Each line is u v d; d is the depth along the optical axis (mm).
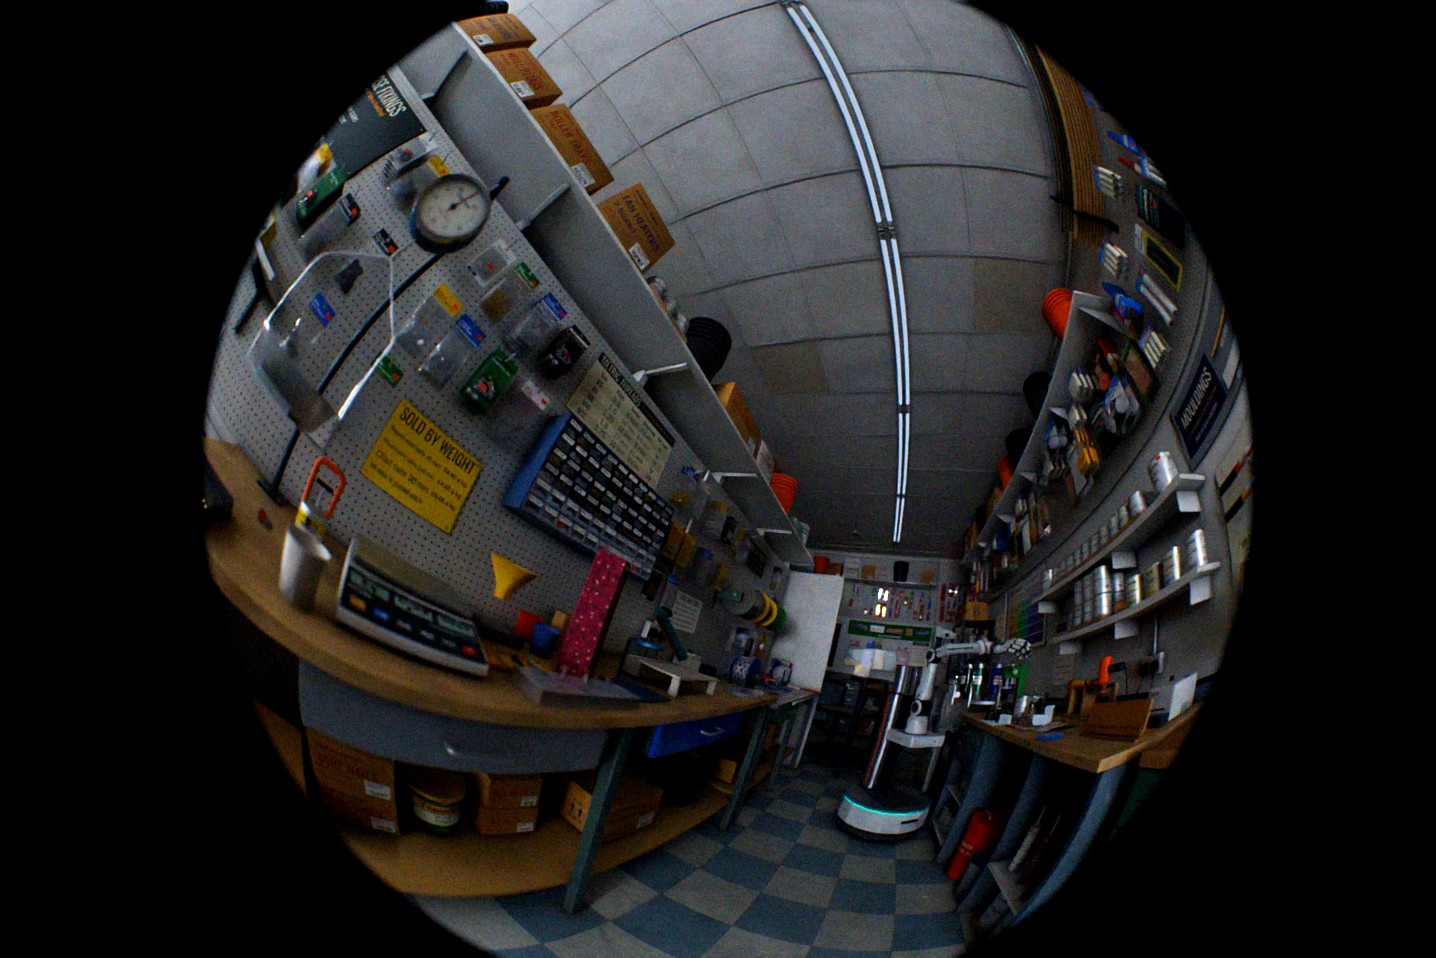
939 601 4716
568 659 695
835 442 3363
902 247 1485
